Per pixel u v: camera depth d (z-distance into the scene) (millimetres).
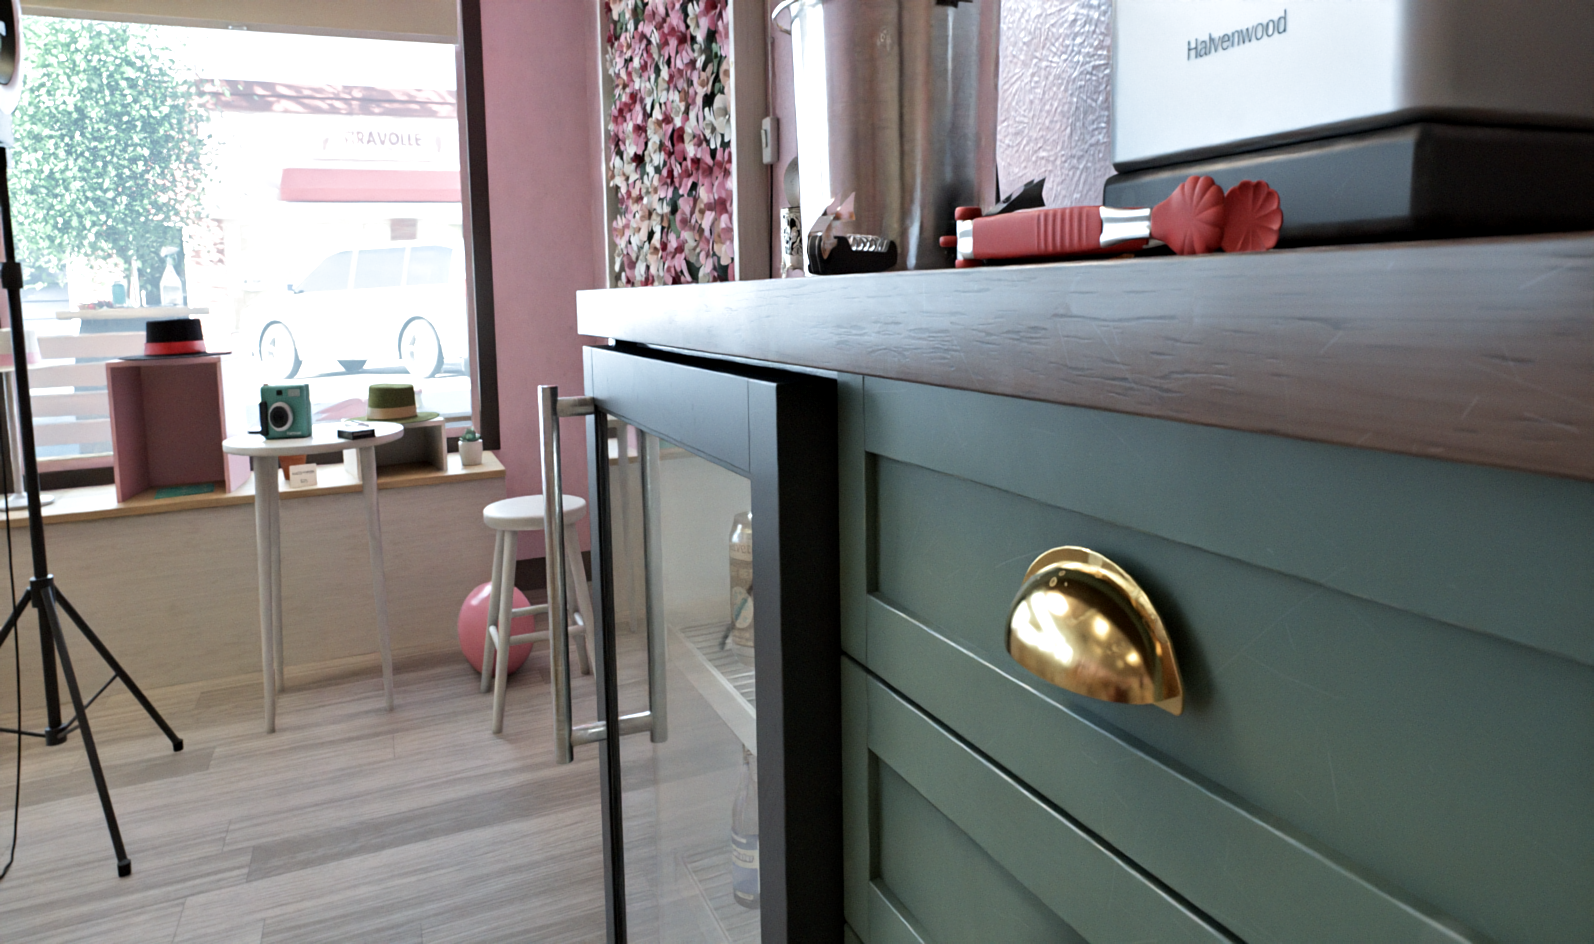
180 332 3093
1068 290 348
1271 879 329
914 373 451
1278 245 566
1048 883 443
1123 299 323
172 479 3320
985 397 468
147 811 2298
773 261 2199
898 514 569
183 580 3053
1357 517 292
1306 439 262
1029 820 454
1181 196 442
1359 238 500
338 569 3232
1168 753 380
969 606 505
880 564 593
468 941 1794
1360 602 301
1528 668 258
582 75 3869
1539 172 496
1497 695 265
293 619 3189
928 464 520
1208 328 290
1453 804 278
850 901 641
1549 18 489
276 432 2733
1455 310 224
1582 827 248
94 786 2428
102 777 2086
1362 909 298
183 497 3084
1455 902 279
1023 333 374
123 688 3011
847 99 736
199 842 2156
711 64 2434
